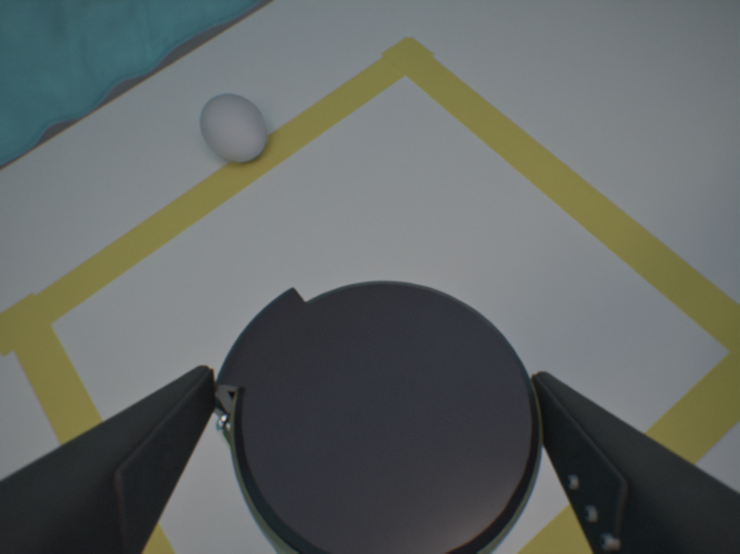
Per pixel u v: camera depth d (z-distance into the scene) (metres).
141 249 0.593
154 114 0.671
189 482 0.488
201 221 0.600
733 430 0.462
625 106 0.608
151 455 0.111
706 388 0.477
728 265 0.521
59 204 0.629
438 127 0.621
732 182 0.557
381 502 0.126
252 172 0.620
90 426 0.518
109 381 0.535
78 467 0.097
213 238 0.590
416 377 0.141
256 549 0.460
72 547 0.085
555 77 0.634
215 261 0.578
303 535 0.122
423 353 0.144
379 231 0.573
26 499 0.086
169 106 0.674
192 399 0.136
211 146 0.595
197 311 0.556
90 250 0.599
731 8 0.650
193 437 0.137
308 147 0.627
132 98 0.686
